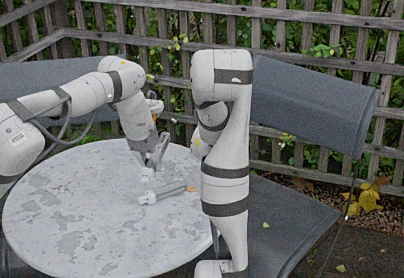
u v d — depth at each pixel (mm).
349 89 1753
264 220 1803
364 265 2319
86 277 1267
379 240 2452
